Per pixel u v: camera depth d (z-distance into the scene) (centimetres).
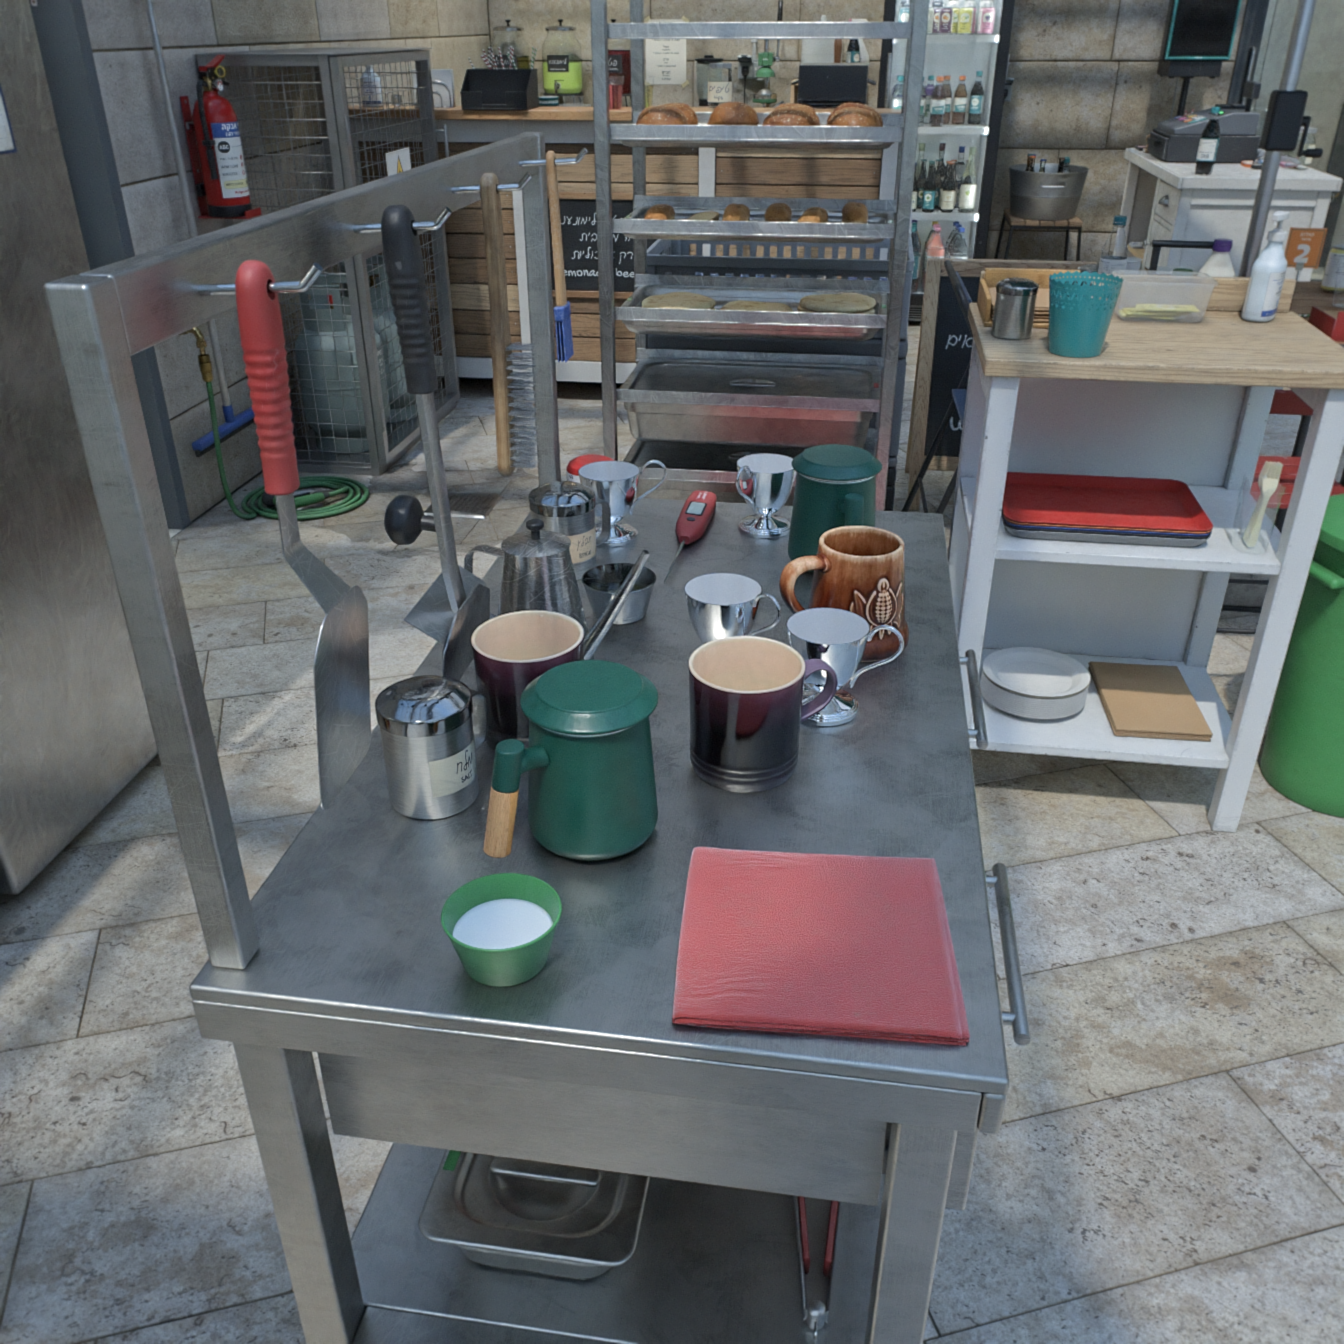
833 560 109.1
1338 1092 175.9
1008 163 619.2
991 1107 68.6
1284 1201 159.7
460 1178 99.4
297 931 78.9
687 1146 81.4
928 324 368.2
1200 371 191.0
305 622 314.9
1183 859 224.8
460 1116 83.6
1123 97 597.0
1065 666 245.9
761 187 444.6
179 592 65.0
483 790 93.3
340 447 424.5
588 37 621.8
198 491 380.3
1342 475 377.5
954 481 315.9
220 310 67.4
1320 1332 143.8
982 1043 70.1
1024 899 214.7
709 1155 81.5
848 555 108.1
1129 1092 176.3
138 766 243.5
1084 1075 178.9
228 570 344.9
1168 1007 191.2
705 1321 95.0
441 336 462.0
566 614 106.4
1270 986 195.2
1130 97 596.5
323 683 72.6
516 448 112.9
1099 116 602.6
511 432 111.9
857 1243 101.0
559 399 499.2
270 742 262.5
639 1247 100.7
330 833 88.4
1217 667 291.1
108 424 58.6
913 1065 68.6
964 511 232.3
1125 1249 153.6
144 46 335.7
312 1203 85.0
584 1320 95.1
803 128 210.4
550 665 93.1
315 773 251.6
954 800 91.8
